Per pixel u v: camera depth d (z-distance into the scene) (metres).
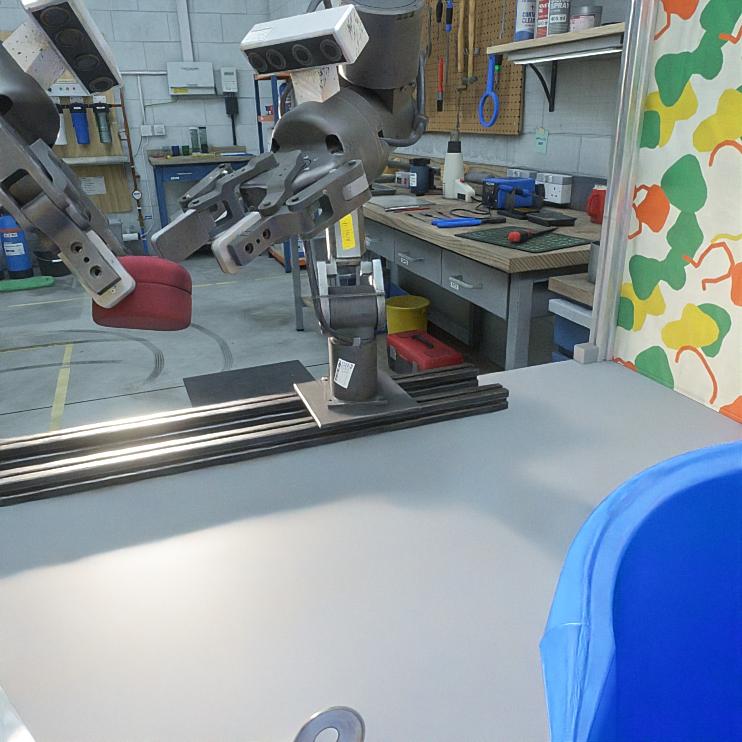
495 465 0.764
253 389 3.019
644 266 0.972
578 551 0.200
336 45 0.397
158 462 0.749
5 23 5.013
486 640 0.513
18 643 0.521
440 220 1.874
